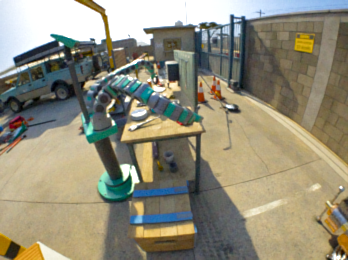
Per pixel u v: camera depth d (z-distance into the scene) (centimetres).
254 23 319.9
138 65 156.5
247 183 159.3
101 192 152.6
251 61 383.7
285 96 284.6
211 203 143.0
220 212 133.4
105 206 142.4
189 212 93.6
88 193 155.9
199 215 132.8
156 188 113.9
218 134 246.4
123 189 156.8
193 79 106.4
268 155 194.5
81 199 148.0
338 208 81.7
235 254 98.0
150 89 78.2
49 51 410.3
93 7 229.5
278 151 199.3
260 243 101.9
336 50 142.7
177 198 105.4
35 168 189.5
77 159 208.7
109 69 866.9
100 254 99.4
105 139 131.5
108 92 97.5
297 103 253.5
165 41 1093.5
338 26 125.1
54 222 119.1
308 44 190.1
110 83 91.7
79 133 277.5
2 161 202.6
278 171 168.0
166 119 126.5
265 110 317.6
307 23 175.8
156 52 882.7
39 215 122.6
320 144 201.2
